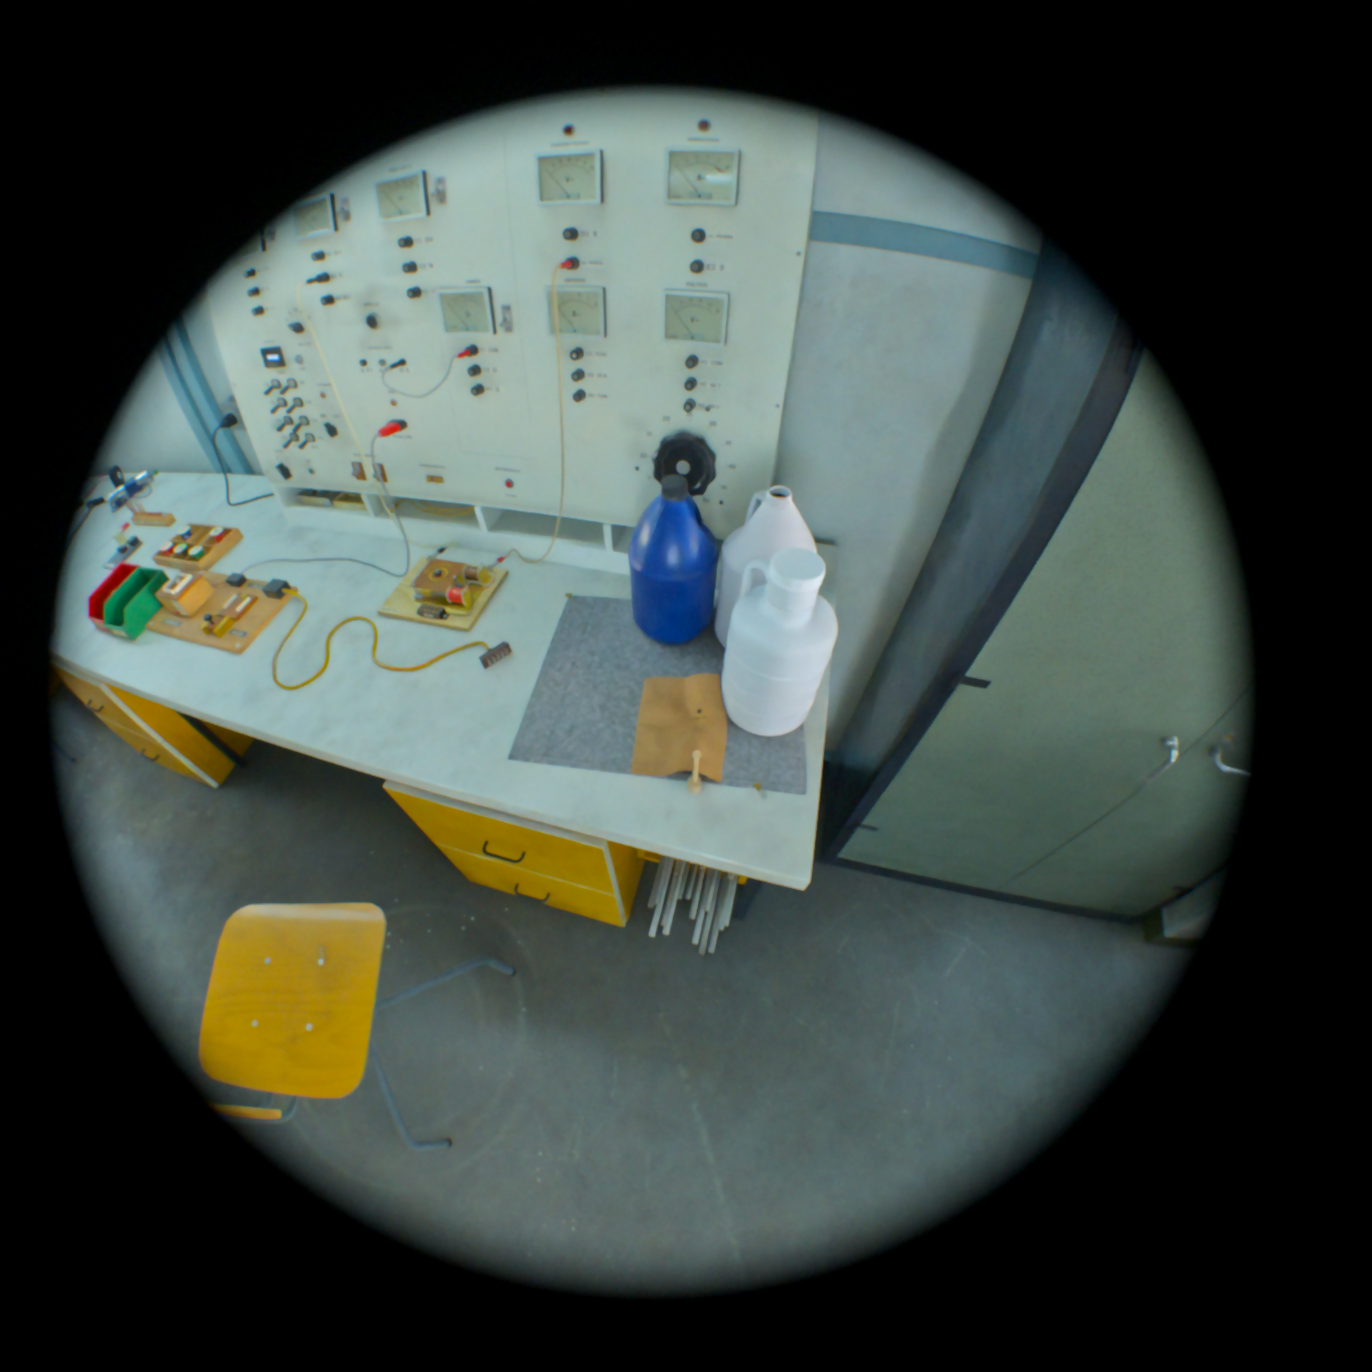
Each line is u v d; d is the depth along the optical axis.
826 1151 1.172
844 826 1.418
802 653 0.698
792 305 0.715
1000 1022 1.327
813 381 0.948
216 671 0.987
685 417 0.871
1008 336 0.785
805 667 0.717
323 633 1.042
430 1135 1.204
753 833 0.765
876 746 1.254
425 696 0.935
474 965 1.250
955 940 1.475
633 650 0.985
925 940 1.481
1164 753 0.877
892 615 1.320
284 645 1.025
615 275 0.746
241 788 1.835
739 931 1.521
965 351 0.828
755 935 1.513
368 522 1.217
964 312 0.781
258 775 1.869
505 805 0.810
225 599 1.102
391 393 0.972
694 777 0.777
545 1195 1.126
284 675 0.975
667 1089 1.277
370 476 1.123
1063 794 1.057
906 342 0.848
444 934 1.528
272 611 1.070
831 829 1.570
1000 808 1.159
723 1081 1.285
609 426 0.916
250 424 1.102
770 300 0.718
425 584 1.050
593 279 0.757
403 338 0.890
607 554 1.103
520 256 0.755
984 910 1.523
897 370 0.889
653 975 1.453
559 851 1.118
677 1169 1.163
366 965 0.936
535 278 0.774
